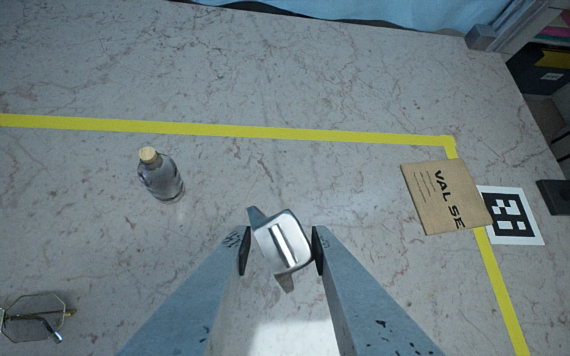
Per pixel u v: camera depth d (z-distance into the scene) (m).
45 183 0.331
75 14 0.452
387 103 0.483
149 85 0.416
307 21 0.542
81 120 0.374
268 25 0.518
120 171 0.353
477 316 0.349
